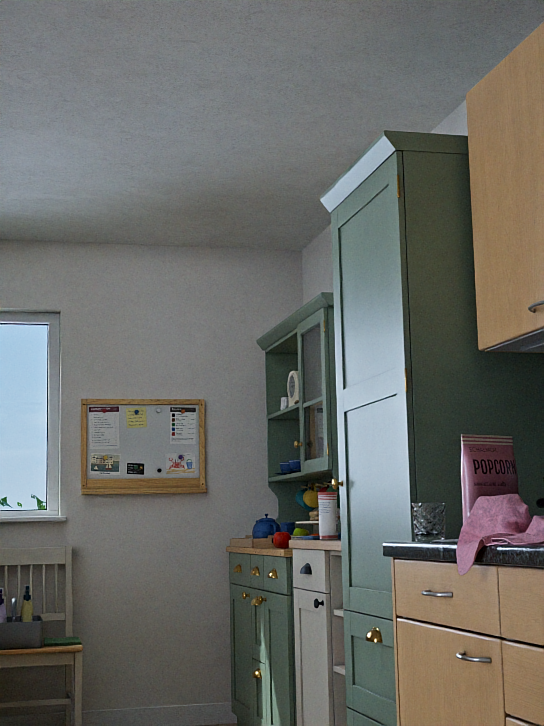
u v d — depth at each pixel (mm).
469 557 2276
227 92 3752
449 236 3036
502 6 3168
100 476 5504
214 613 5545
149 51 3416
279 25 3258
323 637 3897
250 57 3476
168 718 5403
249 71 3582
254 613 4894
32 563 5316
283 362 5640
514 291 2754
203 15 3183
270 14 3186
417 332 2973
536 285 2641
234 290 5817
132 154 4352
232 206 5089
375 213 3222
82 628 5385
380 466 3151
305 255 5862
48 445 5559
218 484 5645
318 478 5287
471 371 2993
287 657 4333
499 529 2278
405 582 2717
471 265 3039
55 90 3702
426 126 4116
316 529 5483
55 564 5342
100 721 5327
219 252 5828
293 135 4180
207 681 5487
